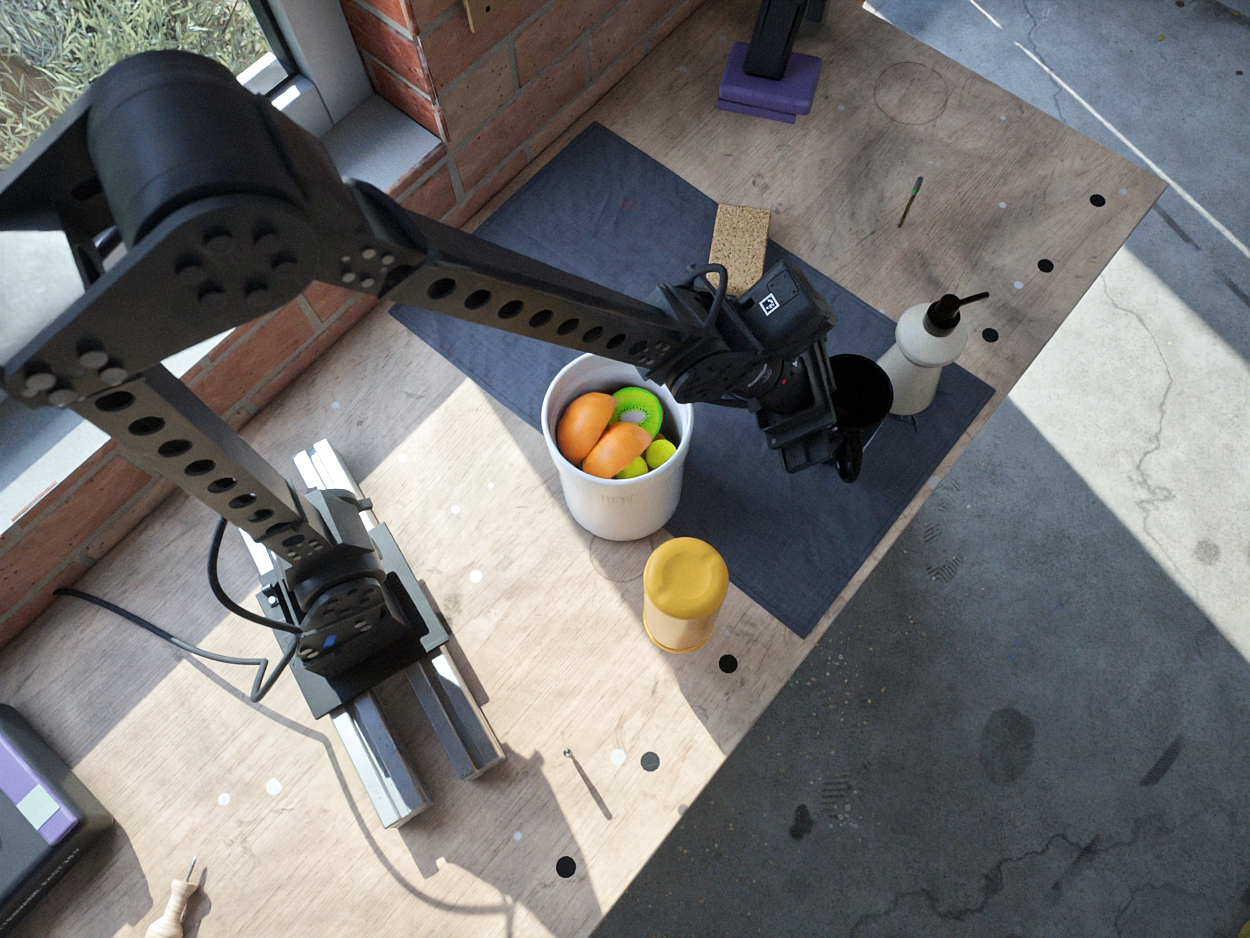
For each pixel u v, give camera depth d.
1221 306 1.994
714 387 0.682
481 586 0.879
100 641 0.863
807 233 1.024
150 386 0.396
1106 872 1.583
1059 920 1.557
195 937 0.770
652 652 0.854
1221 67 2.241
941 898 1.571
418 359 0.970
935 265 1.007
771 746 1.666
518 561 0.887
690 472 0.918
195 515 0.908
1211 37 2.277
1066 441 1.881
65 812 0.746
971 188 1.044
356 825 0.801
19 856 0.739
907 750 1.661
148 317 0.326
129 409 0.401
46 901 0.781
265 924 0.773
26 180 0.336
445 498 0.912
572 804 0.806
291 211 0.318
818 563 0.882
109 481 0.841
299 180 0.336
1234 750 1.655
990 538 1.806
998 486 1.846
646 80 1.107
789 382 0.757
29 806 0.746
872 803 1.628
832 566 0.881
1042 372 1.939
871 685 1.704
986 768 1.648
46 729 0.833
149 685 0.847
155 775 0.818
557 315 0.510
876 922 1.558
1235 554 1.789
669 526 0.898
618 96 1.098
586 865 0.787
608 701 0.838
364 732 0.797
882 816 1.620
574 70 1.024
